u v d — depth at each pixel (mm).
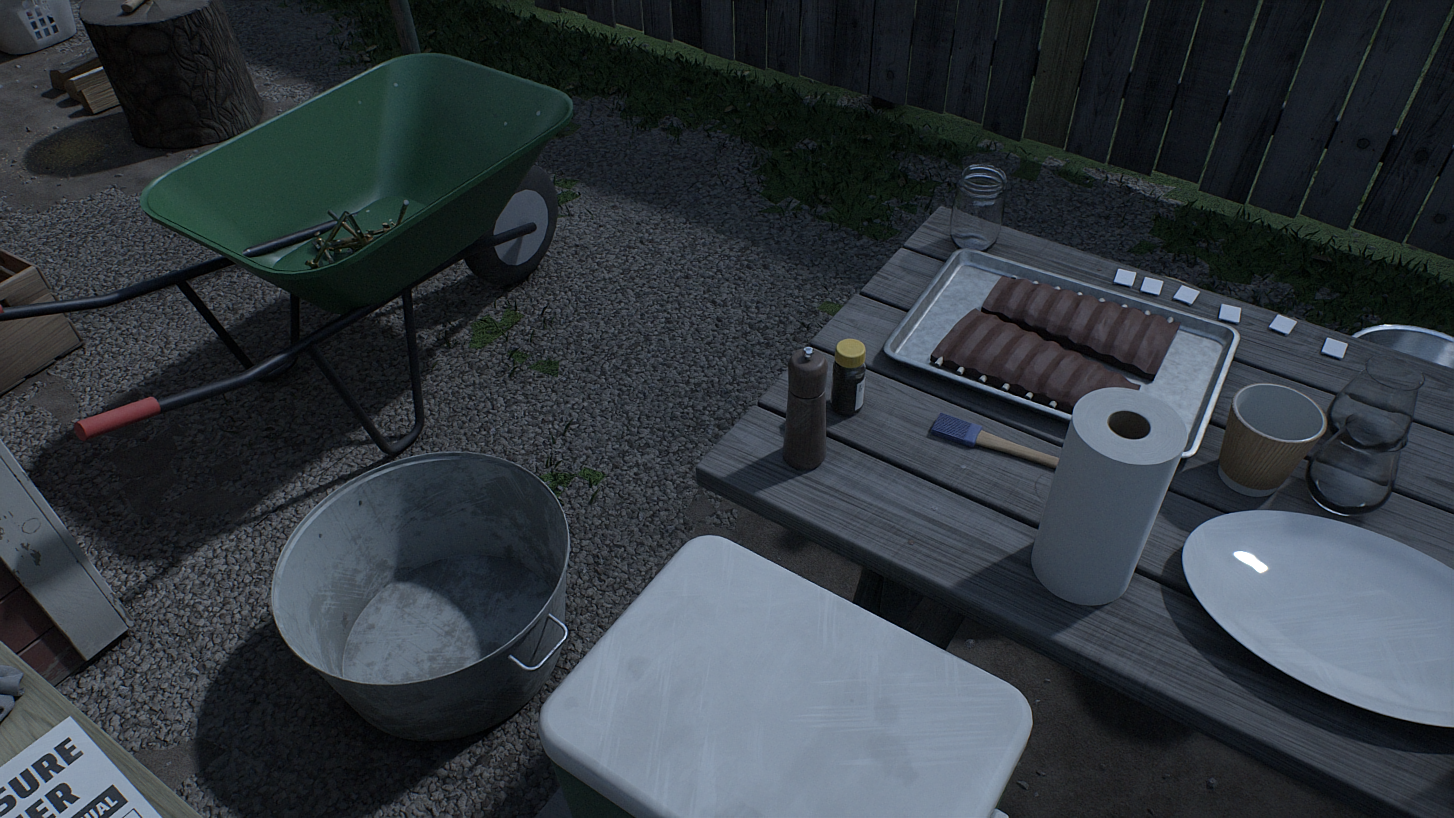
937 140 3390
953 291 1558
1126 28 2897
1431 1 2461
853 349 1311
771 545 2176
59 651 1932
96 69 3717
